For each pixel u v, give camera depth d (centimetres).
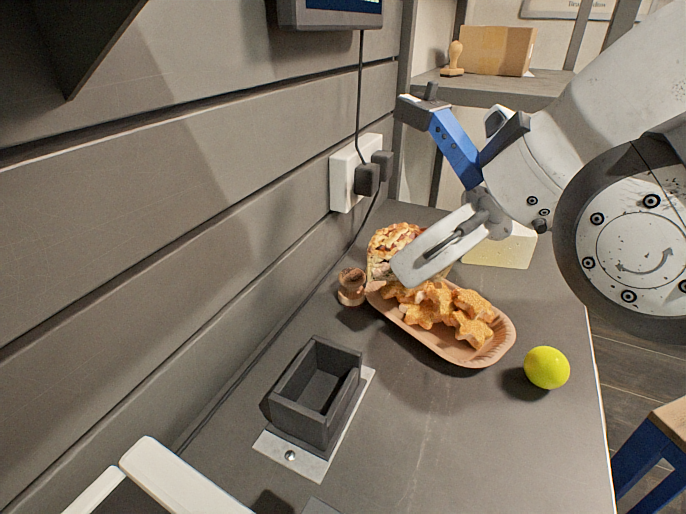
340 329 47.8
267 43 32.6
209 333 35.0
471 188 34.1
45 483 22.5
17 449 20.4
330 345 38.0
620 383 142.2
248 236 37.2
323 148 47.9
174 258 28.7
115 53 20.5
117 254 23.9
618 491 49.5
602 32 130.1
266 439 34.5
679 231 13.6
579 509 29.3
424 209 78.5
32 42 16.7
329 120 47.5
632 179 15.1
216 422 36.3
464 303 46.2
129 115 22.4
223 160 31.2
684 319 14.2
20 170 17.6
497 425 36.1
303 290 52.8
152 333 28.3
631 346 159.1
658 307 14.7
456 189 186.0
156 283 27.6
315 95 42.7
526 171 26.8
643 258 14.5
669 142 13.6
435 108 33.7
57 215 19.8
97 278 22.9
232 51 28.9
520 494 30.5
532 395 39.1
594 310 18.4
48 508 23.0
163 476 18.2
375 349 44.8
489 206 34.6
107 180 22.0
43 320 20.4
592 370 41.8
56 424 22.4
